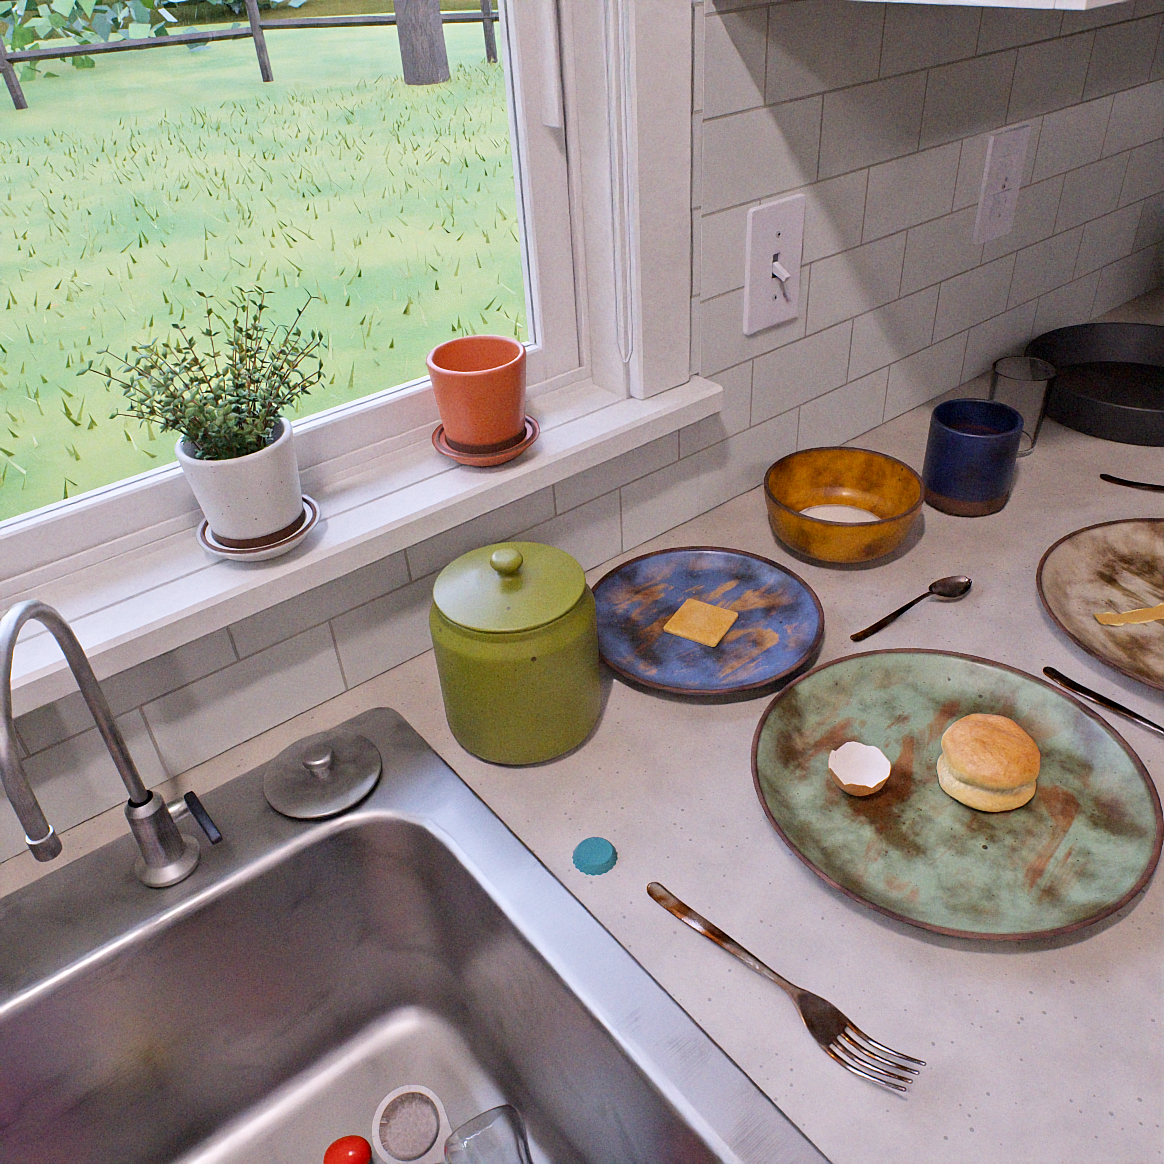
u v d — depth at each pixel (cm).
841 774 70.6
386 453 82.0
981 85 101.4
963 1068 54.3
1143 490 101.8
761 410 101.7
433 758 75.8
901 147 97.8
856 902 63.4
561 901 64.5
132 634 65.1
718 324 92.3
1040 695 75.1
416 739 77.6
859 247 100.3
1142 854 62.5
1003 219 113.6
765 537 98.8
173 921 65.7
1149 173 131.5
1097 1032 55.6
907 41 91.8
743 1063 55.3
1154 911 61.6
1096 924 61.1
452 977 78.7
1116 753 69.7
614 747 76.1
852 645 84.3
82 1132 67.5
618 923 63.2
